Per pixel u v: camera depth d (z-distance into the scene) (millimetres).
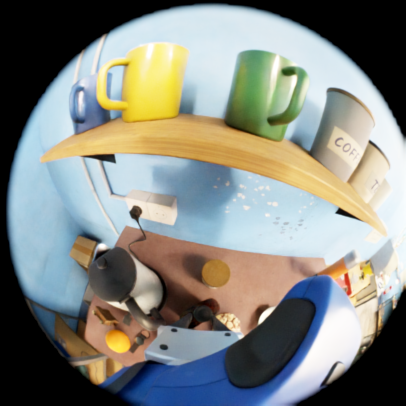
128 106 78
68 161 251
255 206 333
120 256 194
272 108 78
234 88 82
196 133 67
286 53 62
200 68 121
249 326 298
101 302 245
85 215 513
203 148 63
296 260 501
